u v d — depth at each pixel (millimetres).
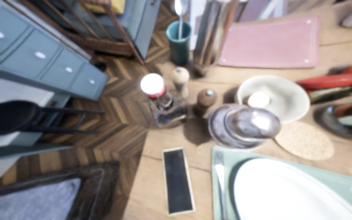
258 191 249
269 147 283
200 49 253
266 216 238
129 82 1315
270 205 242
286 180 250
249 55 376
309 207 240
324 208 235
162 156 299
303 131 284
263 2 1466
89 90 1148
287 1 1418
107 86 1326
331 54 350
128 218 266
